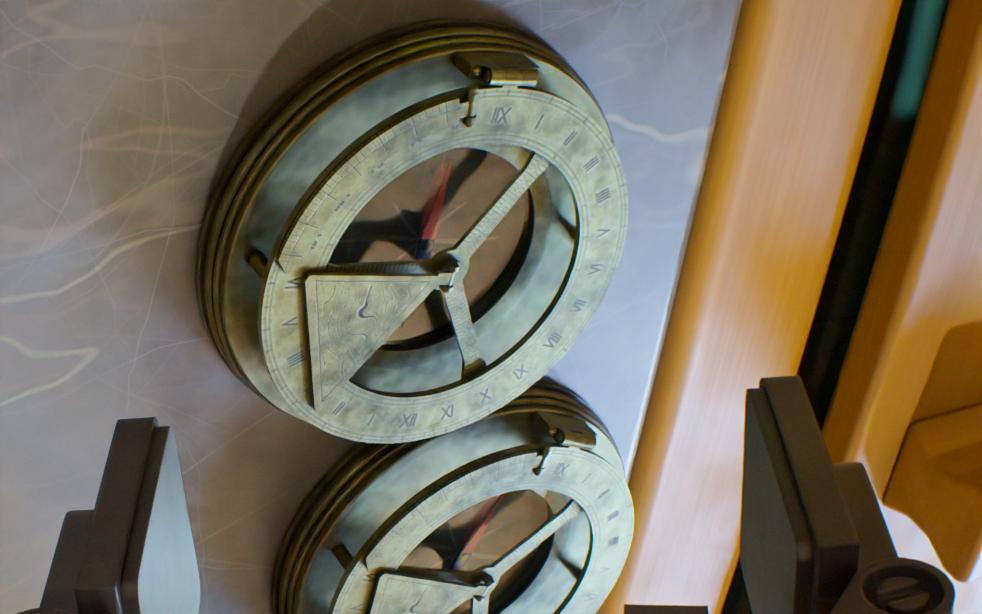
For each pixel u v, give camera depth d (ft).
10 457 1.034
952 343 1.282
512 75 0.931
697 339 1.227
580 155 0.990
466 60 0.932
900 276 1.222
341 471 1.147
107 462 0.737
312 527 1.154
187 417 1.072
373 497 1.140
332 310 0.981
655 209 1.125
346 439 1.141
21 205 0.927
